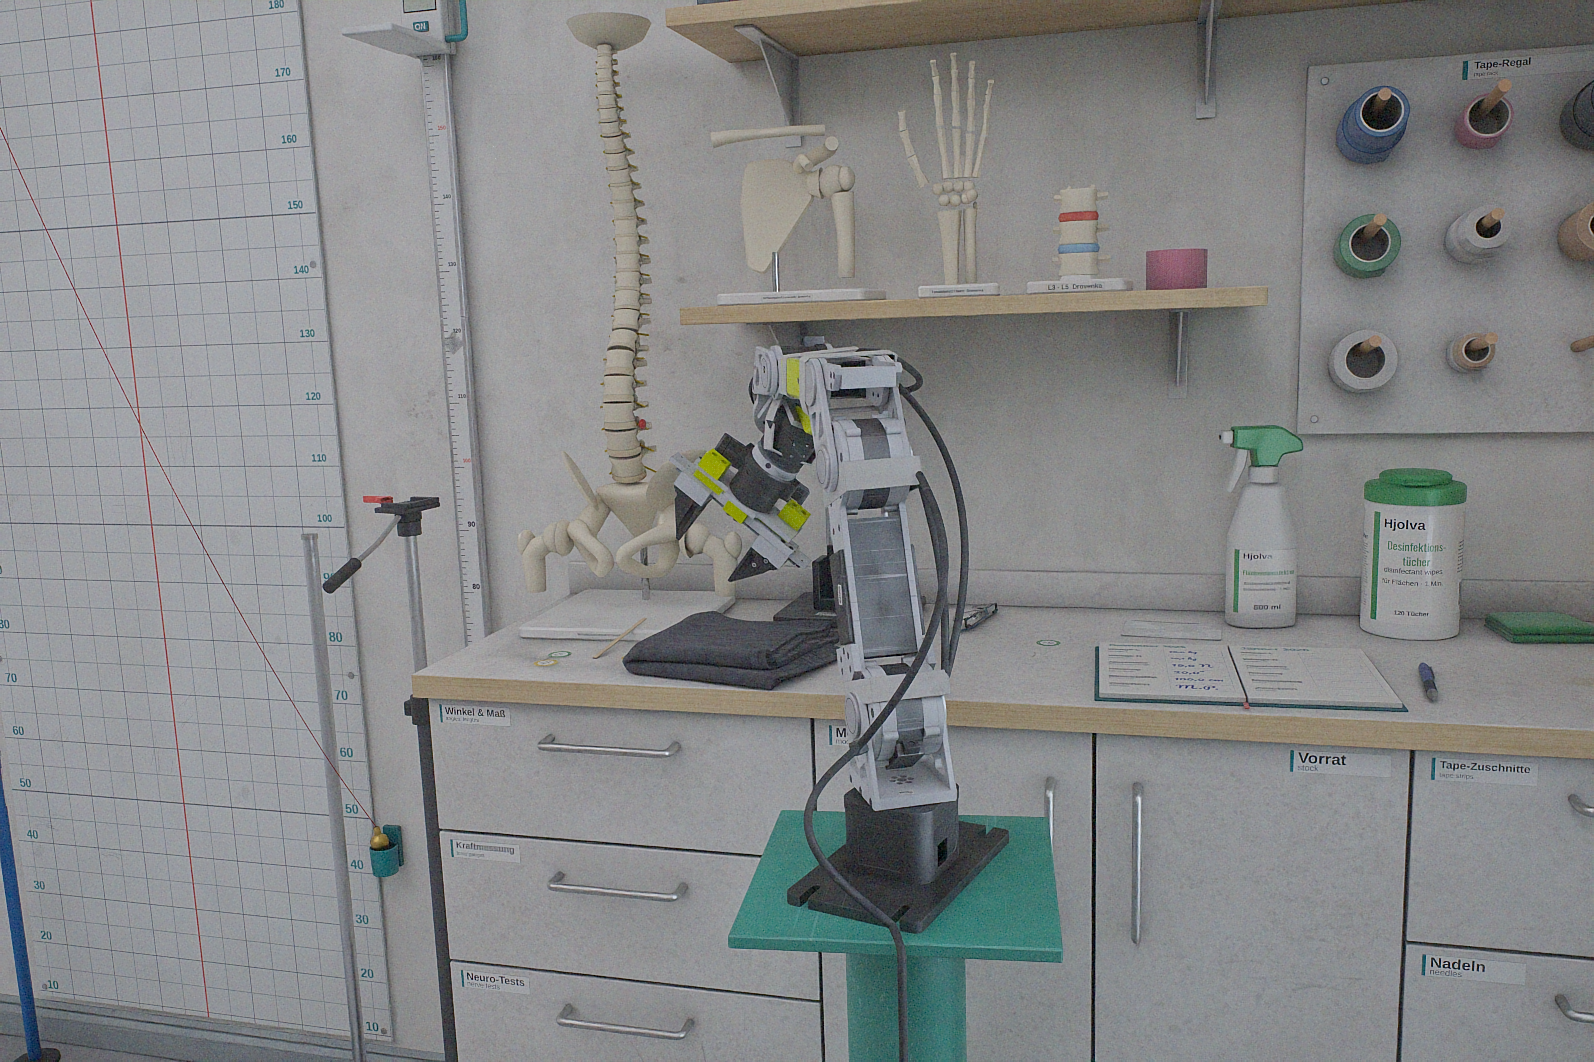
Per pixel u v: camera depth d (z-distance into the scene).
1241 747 1.318
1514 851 1.264
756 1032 1.523
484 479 2.005
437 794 1.587
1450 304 1.588
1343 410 1.640
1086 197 1.532
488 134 1.909
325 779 2.165
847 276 1.669
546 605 2.012
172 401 2.122
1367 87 1.573
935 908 1.061
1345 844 1.306
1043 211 1.717
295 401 2.060
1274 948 1.343
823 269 1.809
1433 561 1.528
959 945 1.018
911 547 1.173
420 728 1.876
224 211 2.037
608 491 1.779
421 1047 2.217
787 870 1.164
